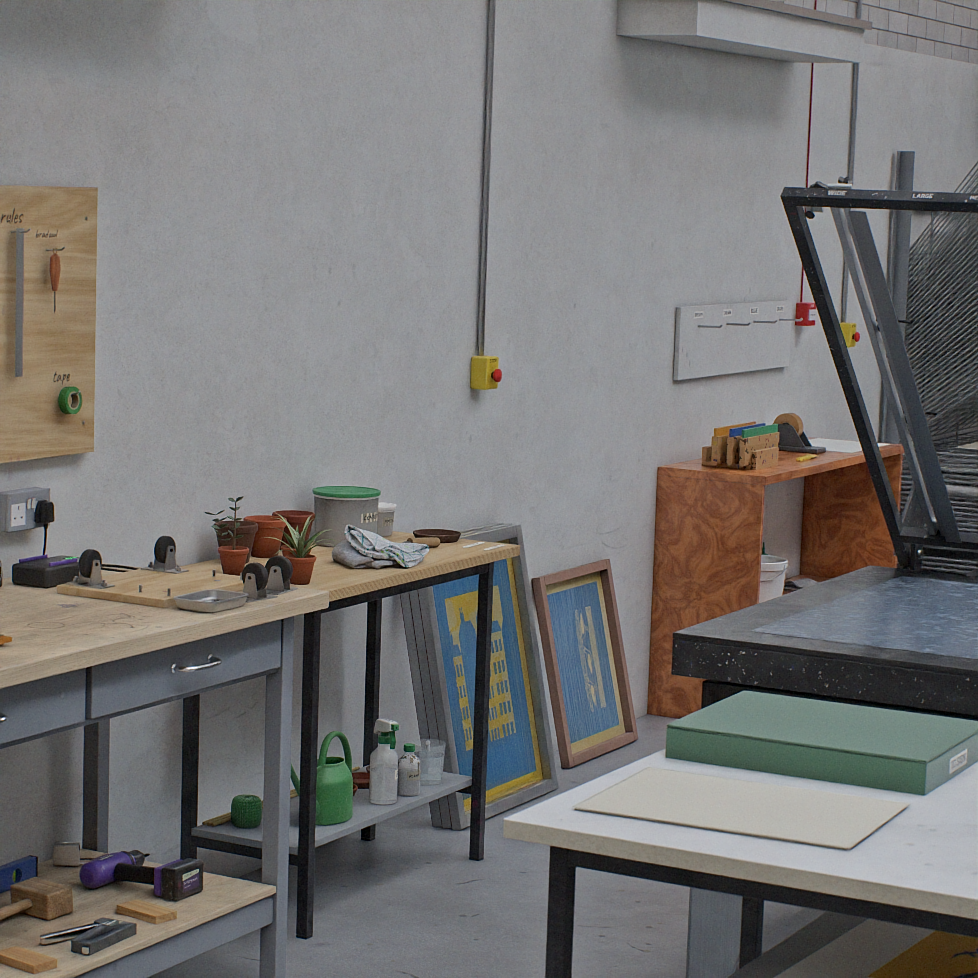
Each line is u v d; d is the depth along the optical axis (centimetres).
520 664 744.8
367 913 617.8
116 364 581.1
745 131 893.9
